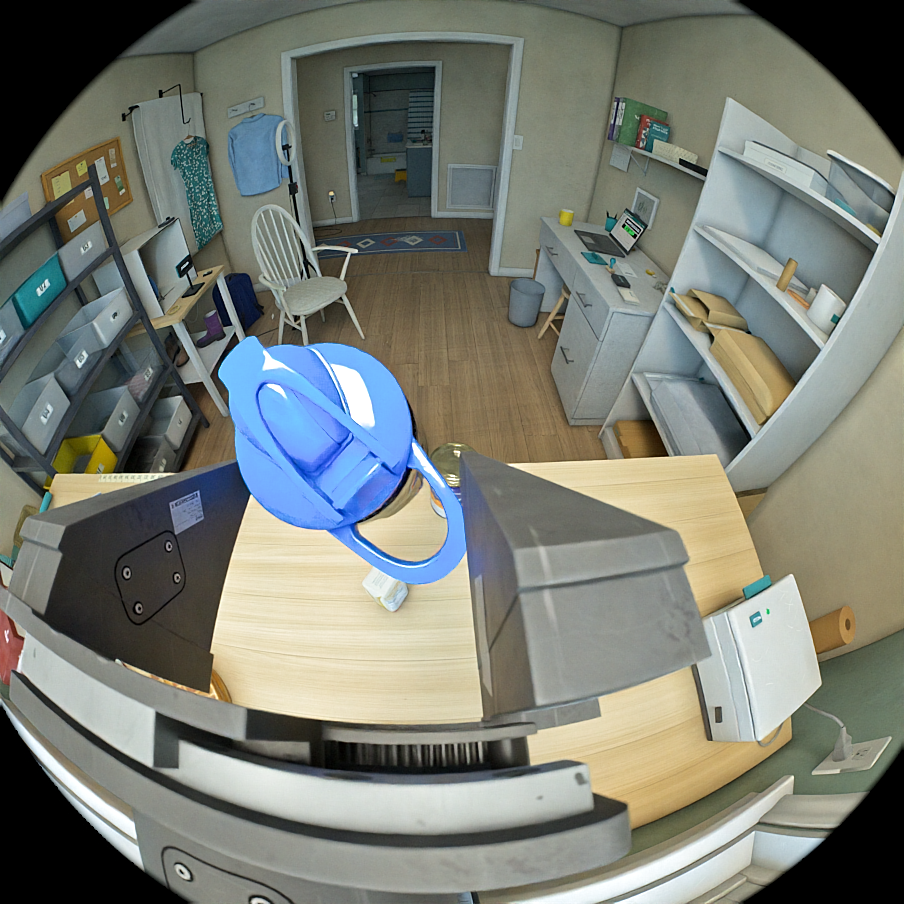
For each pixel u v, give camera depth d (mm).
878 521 518
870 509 557
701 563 540
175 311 1249
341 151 2909
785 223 720
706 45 520
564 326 1808
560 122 1729
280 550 523
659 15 566
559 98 1561
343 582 504
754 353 847
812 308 551
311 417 98
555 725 61
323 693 401
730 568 531
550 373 2118
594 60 1246
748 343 878
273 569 503
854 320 401
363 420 115
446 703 410
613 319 1331
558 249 1754
